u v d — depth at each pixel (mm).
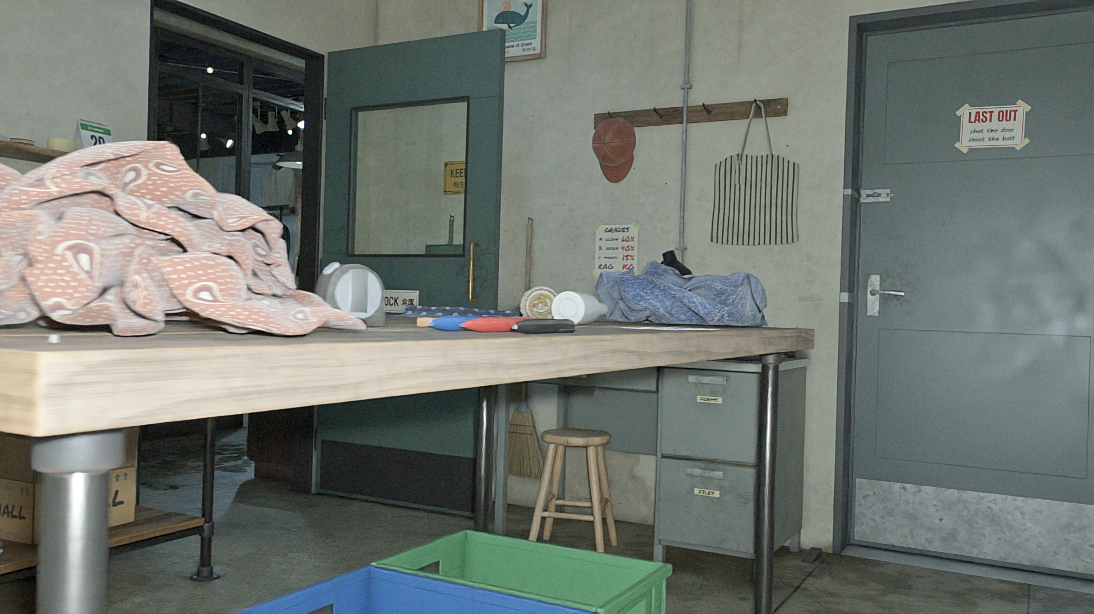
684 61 3823
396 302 4066
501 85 3840
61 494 502
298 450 4314
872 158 3602
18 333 600
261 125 9292
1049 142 3312
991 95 3404
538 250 4144
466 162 3898
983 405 3401
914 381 3515
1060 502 3281
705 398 3144
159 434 5800
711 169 3760
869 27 3545
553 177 4112
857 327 3619
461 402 3896
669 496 3202
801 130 3588
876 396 3582
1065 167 3289
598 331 1102
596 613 1527
